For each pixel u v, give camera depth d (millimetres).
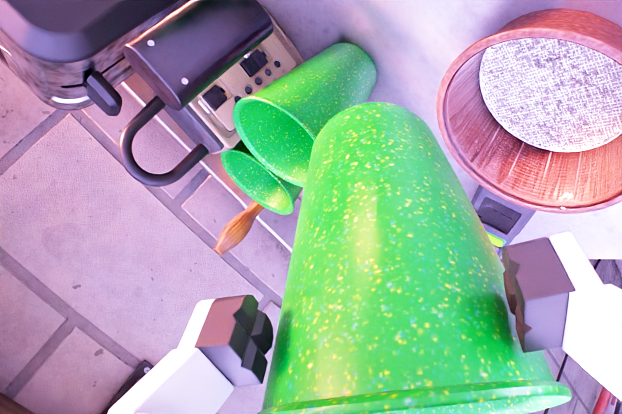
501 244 319
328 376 73
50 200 442
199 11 193
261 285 580
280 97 239
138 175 271
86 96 304
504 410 105
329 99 251
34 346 414
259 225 585
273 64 318
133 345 477
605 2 161
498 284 85
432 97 284
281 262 598
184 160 292
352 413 63
